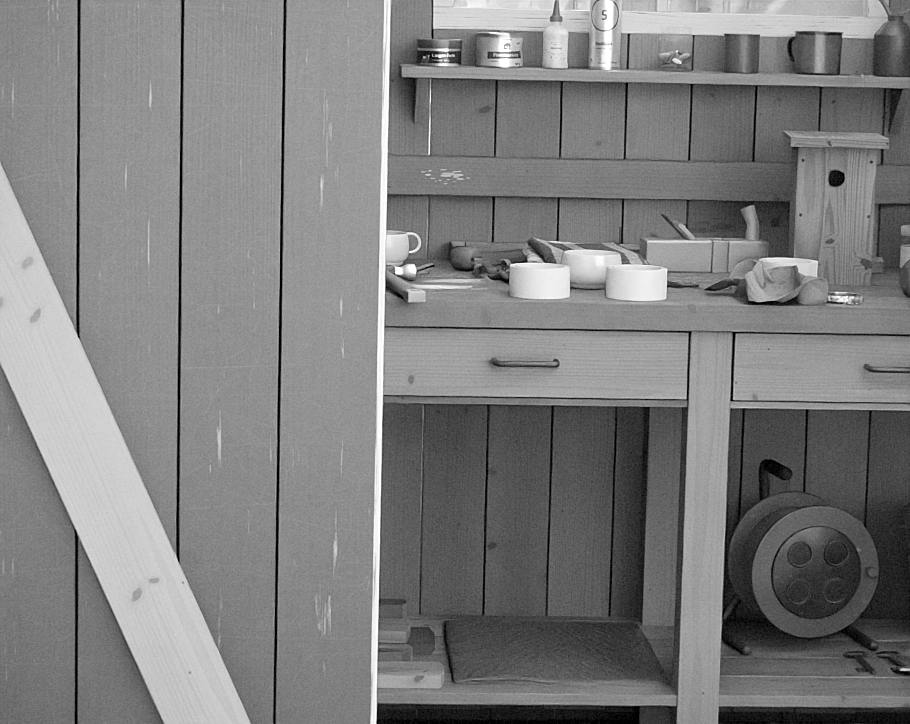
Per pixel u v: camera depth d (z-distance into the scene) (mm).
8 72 3045
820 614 4800
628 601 5123
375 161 3134
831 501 5118
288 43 3097
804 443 5098
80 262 3090
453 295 4435
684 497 4472
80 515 3112
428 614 5104
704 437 4457
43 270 3064
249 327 3136
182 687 3162
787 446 5097
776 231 5038
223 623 3181
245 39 3087
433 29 4950
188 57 3079
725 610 4944
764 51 4988
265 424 3156
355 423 3175
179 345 3194
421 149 4978
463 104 4972
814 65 4895
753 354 4439
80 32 3054
